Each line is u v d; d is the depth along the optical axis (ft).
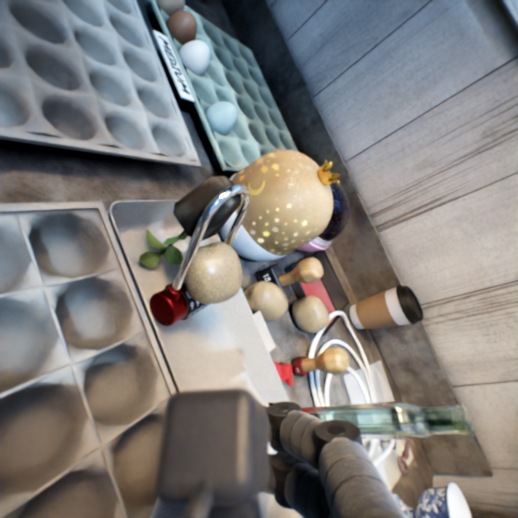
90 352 0.577
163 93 1.097
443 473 1.780
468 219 1.532
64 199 0.765
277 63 1.988
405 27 1.582
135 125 0.955
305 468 0.551
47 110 0.778
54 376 0.521
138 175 0.976
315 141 1.906
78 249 0.727
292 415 0.561
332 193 1.330
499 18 1.363
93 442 0.526
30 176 0.726
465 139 1.494
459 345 1.638
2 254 0.596
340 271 1.883
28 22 0.854
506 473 1.592
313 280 1.078
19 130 0.658
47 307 0.559
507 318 1.497
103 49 1.004
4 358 0.558
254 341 0.953
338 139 1.874
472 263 1.547
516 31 1.330
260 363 0.951
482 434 1.629
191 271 0.720
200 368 0.857
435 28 1.507
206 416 0.177
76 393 0.544
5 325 0.569
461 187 1.531
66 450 0.526
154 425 0.677
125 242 0.835
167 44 1.244
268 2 2.023
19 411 0.545
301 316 1.227
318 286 1.494
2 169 0.686
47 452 0.538
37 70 0.828
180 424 0.177
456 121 1.505
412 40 1.571
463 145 1.502
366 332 1.815
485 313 1.548
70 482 0.547
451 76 1.495
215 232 0.760
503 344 1.521
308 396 1.177
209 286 0.720
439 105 1.538
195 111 1.371
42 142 0.686
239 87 1.656
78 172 0.823
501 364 1.538
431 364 1.683
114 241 0.695
